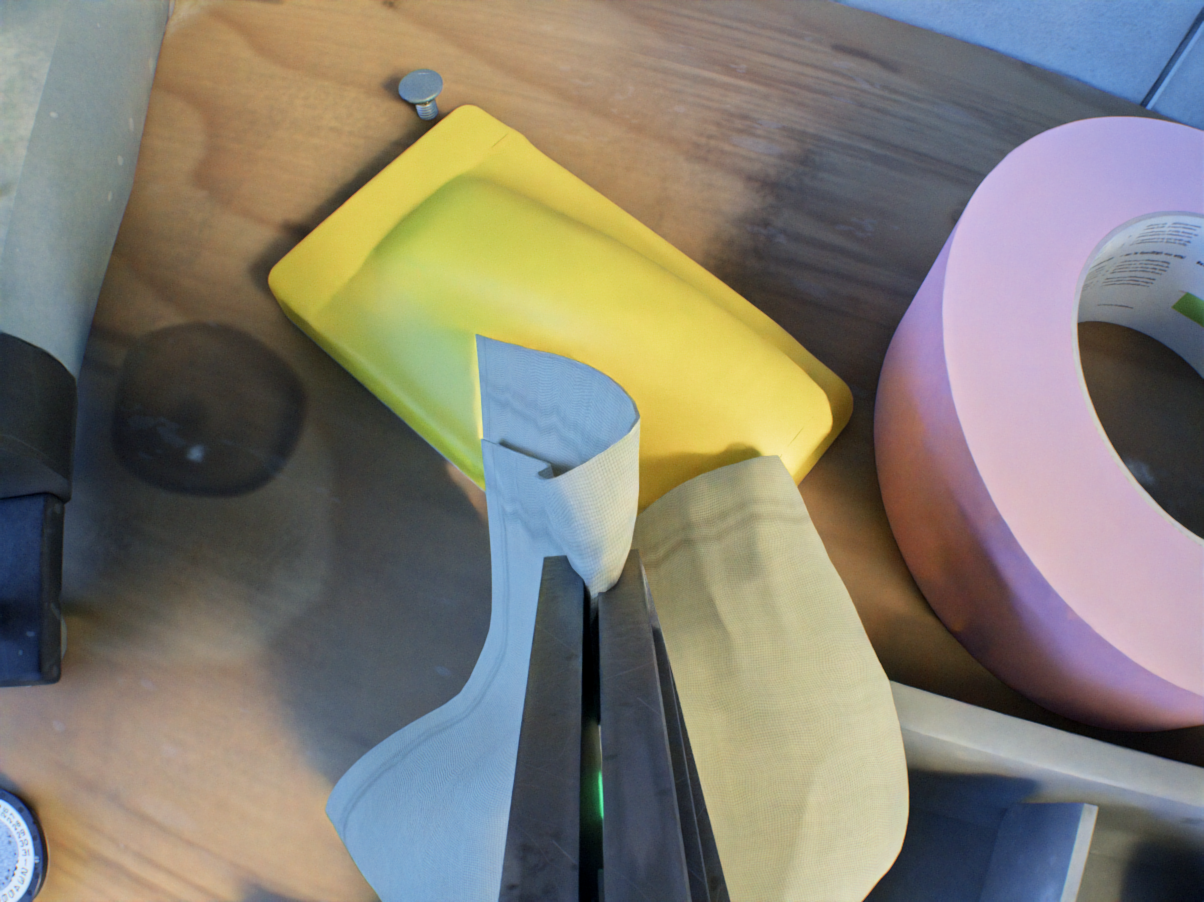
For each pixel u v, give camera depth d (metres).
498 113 0.233
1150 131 0.173
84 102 0.178
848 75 0.239
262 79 0.241
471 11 0.249
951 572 0.167
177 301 0.213
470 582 0.186
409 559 0.188
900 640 0.181
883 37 0.245
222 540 0.190
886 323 0.209
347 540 0.190
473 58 0.241
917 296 0.186
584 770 0.062
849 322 0.209
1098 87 0.245
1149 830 0.156
